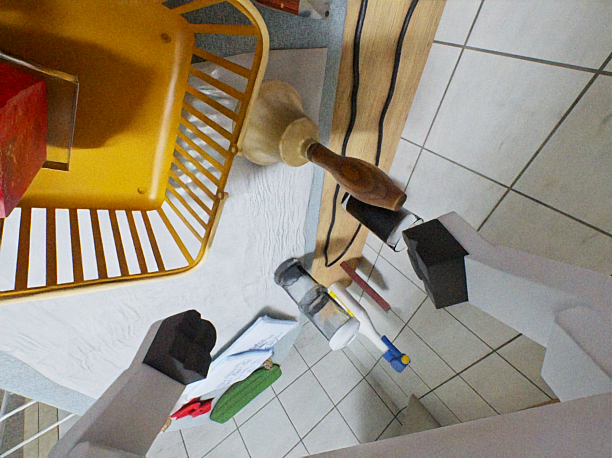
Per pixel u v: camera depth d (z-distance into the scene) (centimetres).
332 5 21.9
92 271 22.5
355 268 73.5
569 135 29.5
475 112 36.1
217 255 31.2
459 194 42.5
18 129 10.0
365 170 16.2
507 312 5.5
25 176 11.2
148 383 7.2
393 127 42.8
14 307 20.2
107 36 14.4
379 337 60.7
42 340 23.3
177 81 17.4
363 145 40.5
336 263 62.4
